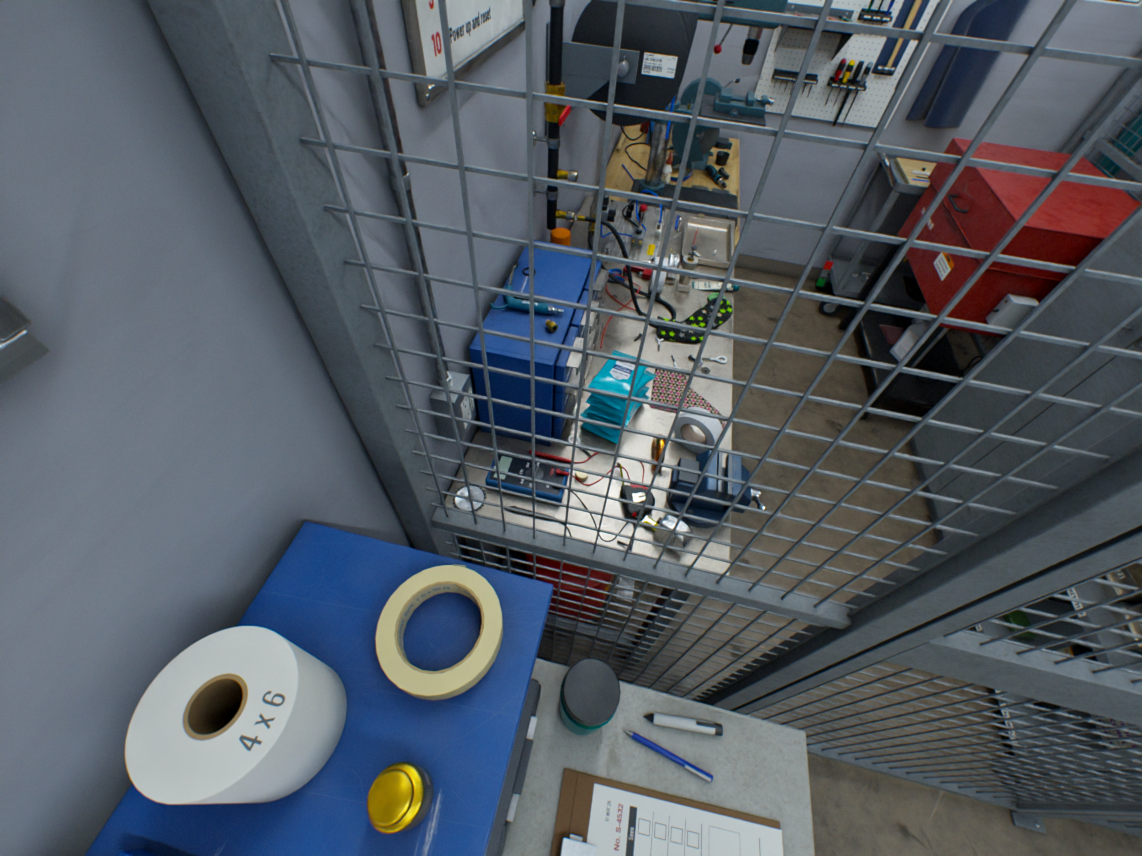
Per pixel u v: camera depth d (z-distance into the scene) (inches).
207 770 11.31
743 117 67.68
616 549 28.84
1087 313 60.07
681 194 82.33
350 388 20.48
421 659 16.88
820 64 92.75
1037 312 12.19
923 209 88.05
